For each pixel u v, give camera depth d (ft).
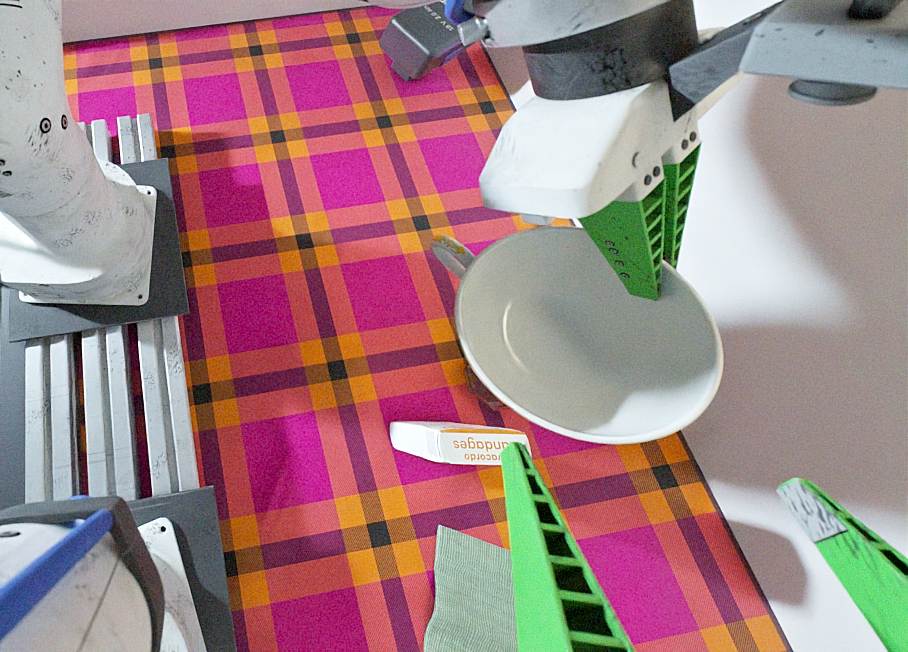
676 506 1.362
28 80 0.723
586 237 0.738
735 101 1.181
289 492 1.375
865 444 1.036
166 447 1.323
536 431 1.442
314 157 1.834
